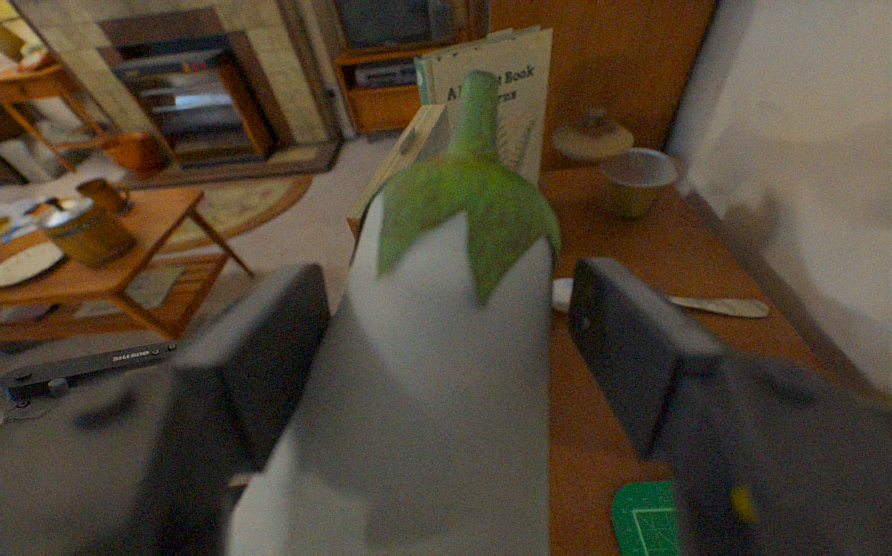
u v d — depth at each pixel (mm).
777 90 377
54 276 884
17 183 2304
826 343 346
